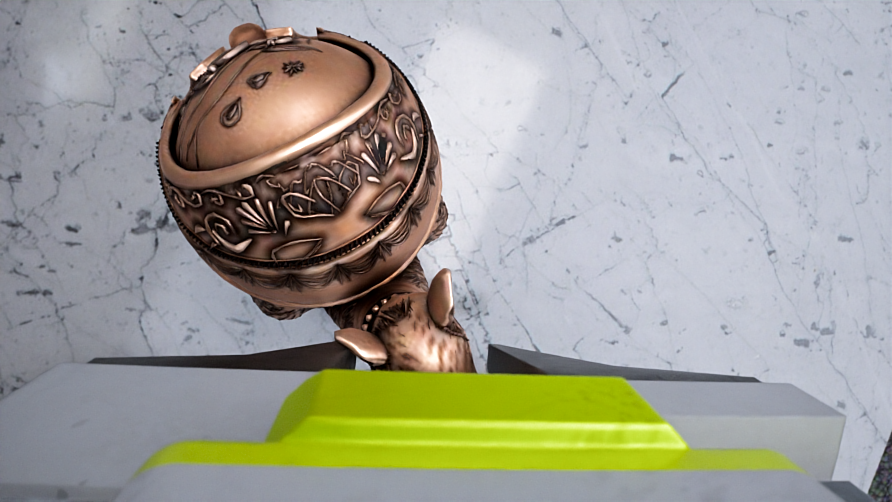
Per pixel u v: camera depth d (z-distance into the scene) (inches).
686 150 11.37
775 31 11.65
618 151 11.18
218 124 5.65
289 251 5.73
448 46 10.75
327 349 4.27
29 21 9.78
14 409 2.30
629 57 11.22
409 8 10.66
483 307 10.82
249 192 5.41
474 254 10.80
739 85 11.53
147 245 10.04
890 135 12.00
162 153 6.25
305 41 6.29
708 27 11.45
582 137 11.09
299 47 6.06
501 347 5.11
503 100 10.88
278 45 6.05
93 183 9.92
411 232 6.40
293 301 6.54
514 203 10.90
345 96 5.85
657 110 11.29
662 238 11.29
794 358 11.67
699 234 11.40
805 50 11.74
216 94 5.78
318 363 3.38
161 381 2.69
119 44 9.98
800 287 11.69
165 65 10.08
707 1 11.45
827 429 2.74
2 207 9.72
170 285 10.08
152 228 10.05
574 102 11.07
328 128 5.45
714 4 11.47
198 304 10.15
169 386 2.64
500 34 10.88
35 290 9.78
